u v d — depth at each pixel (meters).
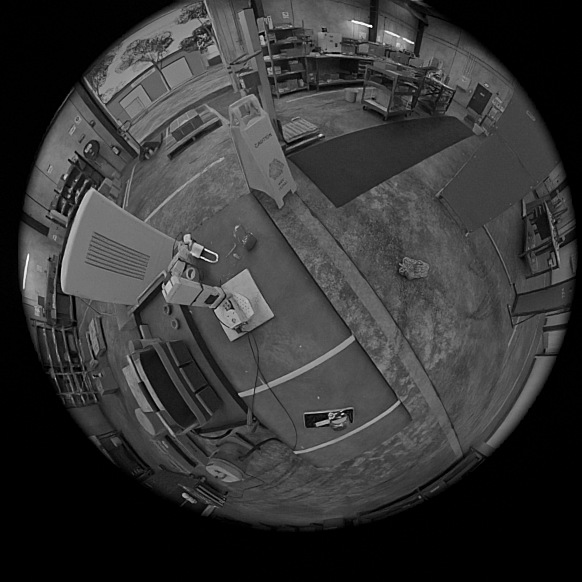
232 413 0.464
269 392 0.394
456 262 1.148
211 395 0.454
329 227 1.371
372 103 1.787
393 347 1.020
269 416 0.360
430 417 0.674
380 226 1.334
